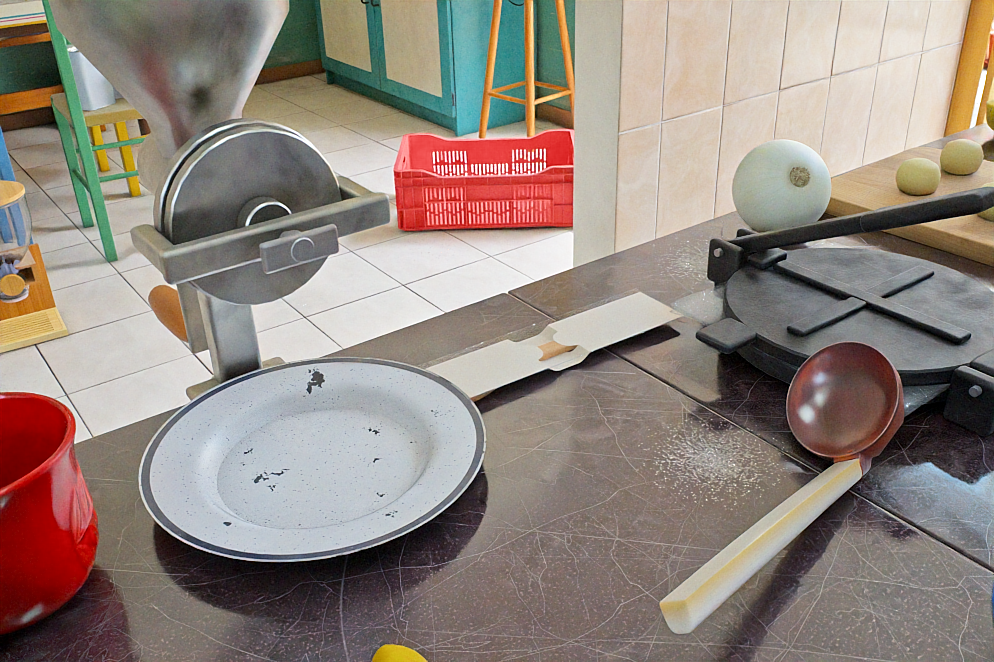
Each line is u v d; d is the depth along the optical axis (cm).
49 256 303.1
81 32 48.1
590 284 77.8
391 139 401.1
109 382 233.5
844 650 43.6
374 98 457.1
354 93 469.5
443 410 59.0
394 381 62.1
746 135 231.7
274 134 50.4
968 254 79.6
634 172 213.5
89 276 288.6
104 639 45.5
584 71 209.0
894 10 248.2
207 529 49.6
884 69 255.5
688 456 56.9
